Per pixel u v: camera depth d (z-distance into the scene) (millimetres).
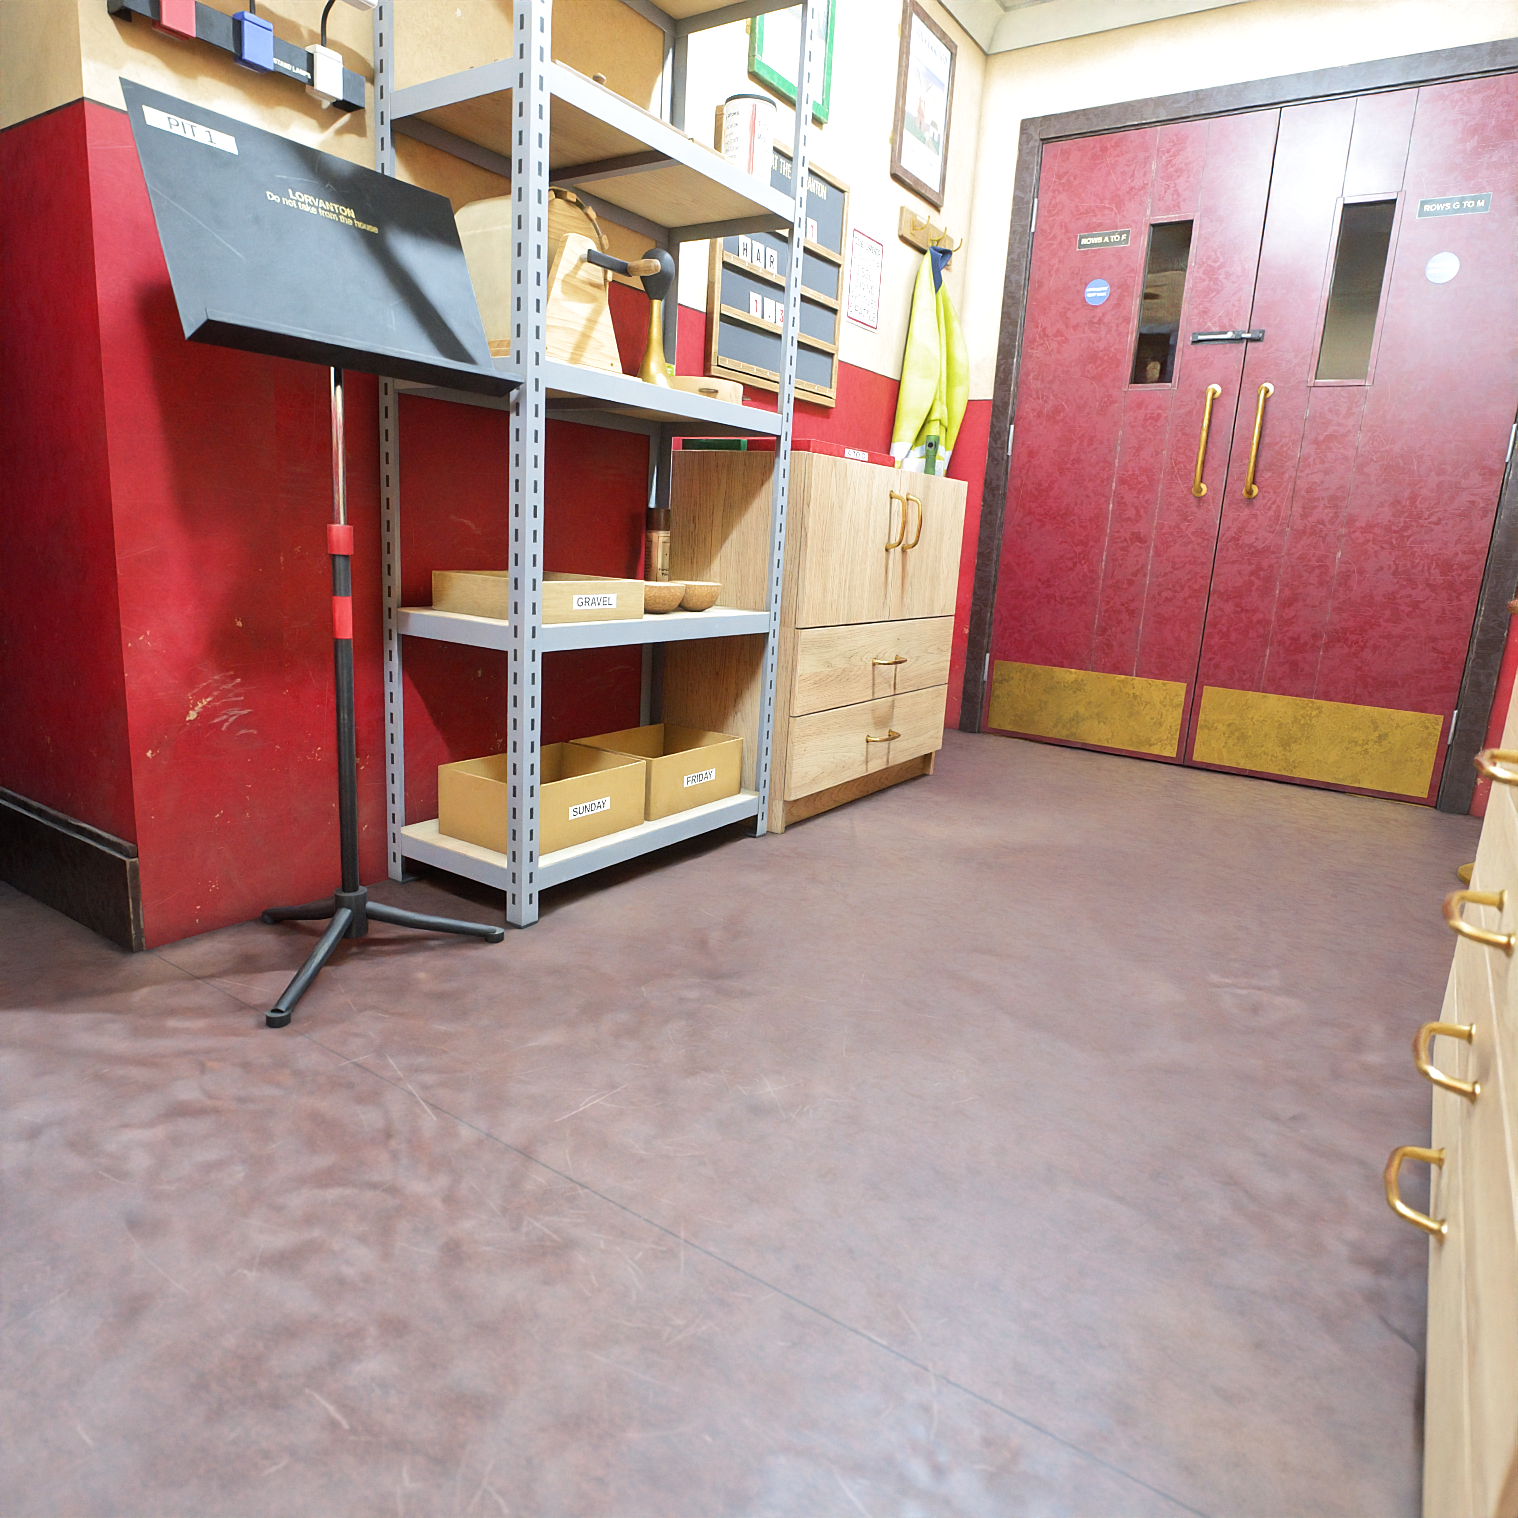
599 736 2217
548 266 1668
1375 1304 962
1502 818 1030
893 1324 905
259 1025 1355
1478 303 2767
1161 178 3157
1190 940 1856
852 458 2345
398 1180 1059
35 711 1657
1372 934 1941
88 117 1311
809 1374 845
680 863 2113
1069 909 1980
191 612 1531
